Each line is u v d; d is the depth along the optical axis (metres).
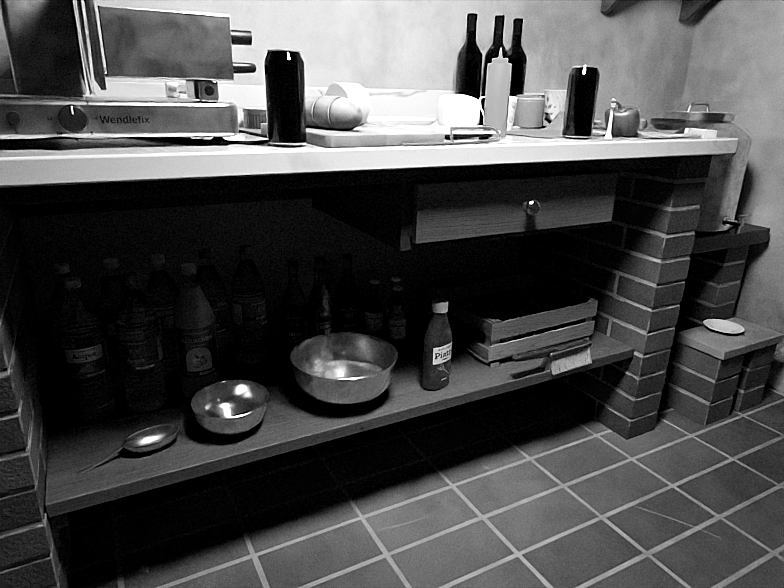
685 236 1.572
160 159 0.836
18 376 0.941
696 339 1.818
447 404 1.379
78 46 0.988
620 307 1.698
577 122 1.250
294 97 0.932
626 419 1.739
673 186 1.490
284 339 1.597
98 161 0.799
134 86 1.308
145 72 0.864
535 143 1.164
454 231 1.194
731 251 1.962
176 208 1.456
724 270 1.976
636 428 1.754
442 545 1.326
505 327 1.507
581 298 1.716
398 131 1.083
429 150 1.046
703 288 2.043
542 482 1.550
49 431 1.204
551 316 1.587
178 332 1.280
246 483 1.518
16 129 0.815
